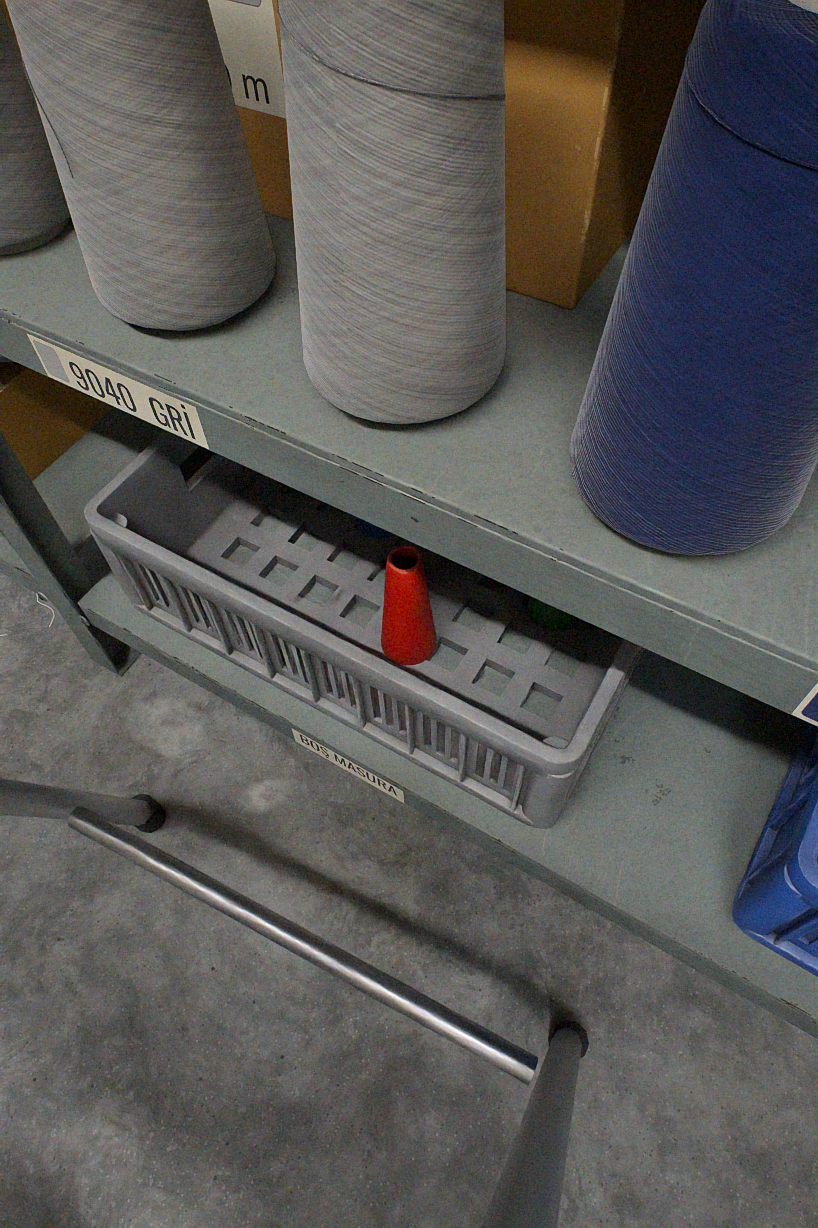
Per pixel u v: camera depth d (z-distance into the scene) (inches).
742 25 6.80
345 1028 24.79
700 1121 23.24
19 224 15.38
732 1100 23.50
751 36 6.74
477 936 26.19
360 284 10.79
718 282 8.10
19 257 16.03
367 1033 24.70
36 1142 23.33
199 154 12.11
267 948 26.14
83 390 15.70
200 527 28.26
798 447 9.65
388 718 24.45
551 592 12.49
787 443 9.49
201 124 11.90
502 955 25.85
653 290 8.77
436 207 9.98
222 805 28.86
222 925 26.57
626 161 13.69
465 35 8.72
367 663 20.18
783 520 10.96
